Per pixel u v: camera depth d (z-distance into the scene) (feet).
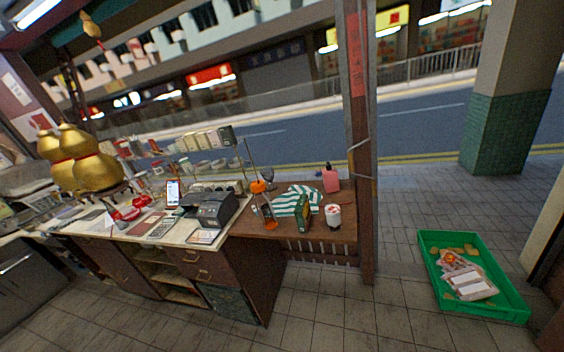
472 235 5.050
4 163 6.359
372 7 2.633
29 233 5.972
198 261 3.636
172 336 4.835
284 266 5.702
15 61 5.643
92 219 5.009
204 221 3.459
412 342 3.727
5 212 6.152
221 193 3.704
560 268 3.556
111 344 5.006
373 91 3.121
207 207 3.462
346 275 5.185
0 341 5.843
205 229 3.497
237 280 3.570
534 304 3.806
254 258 4.158
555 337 2.828
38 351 5.292
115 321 5.553
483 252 4.691
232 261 3.454
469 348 3.485
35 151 7.749
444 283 4.468
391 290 4.612
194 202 3.779
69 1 4.212
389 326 4.023
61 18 4.754
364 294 4.671
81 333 5.468
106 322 5.590
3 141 7.127
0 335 5.915
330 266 5.522
